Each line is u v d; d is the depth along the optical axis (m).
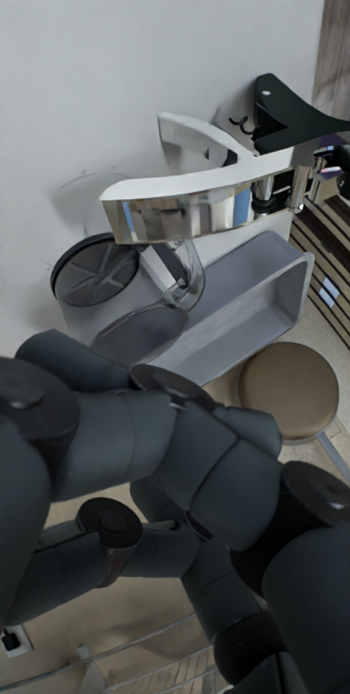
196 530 0.086
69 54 0.150
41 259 0.264
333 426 0.788
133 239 0.200
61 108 0.174
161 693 0.526
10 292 0.274
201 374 0.580
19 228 0.229
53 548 0.062
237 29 0.176
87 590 0.065
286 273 0.459
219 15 0.164
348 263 1.315
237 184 0.167
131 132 0.211
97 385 0.062
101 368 0.063
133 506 0.796
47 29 0.133
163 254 0.268
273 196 0.198
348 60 1.222
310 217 1.402
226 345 0.582
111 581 0.075
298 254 0.372
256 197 0.197
